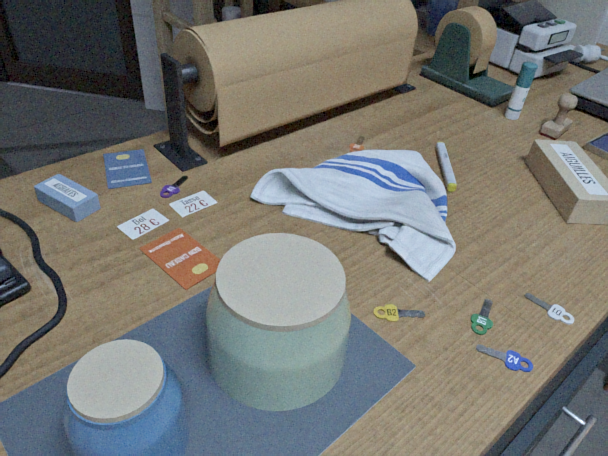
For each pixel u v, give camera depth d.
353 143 0.762
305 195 0.632
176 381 0.354
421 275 0.548
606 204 0.631
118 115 2.642
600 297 0.549
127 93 2.766
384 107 0.872
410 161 0.670
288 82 0.695
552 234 0.630
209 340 0.408
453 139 0.802
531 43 0.983
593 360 0.721
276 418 0.405
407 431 0.410
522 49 1.002
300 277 0.398
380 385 0.437
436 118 0.855
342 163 0.651
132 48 2.594
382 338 0.477
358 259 0.565
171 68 0.614
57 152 2.327
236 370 0.390
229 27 0.632
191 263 0.537
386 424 0.413
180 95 0.628
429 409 0.427
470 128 0.837
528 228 0.635
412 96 0.917
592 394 1.535
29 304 0.480
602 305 0.540
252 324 0.363
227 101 0.641
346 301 0.403
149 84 2.625
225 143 0.676
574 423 1.454
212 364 0.419
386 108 0.870
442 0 1.327
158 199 0.621
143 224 0.580
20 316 0.468
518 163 0.760
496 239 0.613
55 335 0.455
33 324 0.462
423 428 0.413
